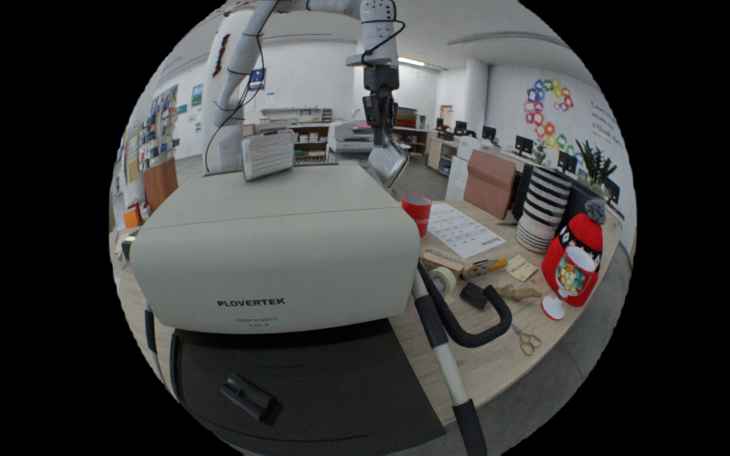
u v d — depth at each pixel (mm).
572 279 281
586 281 259
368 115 394
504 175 689
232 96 3306
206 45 3344
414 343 314
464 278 445
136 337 127
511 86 5957
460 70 8364
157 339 191
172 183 2609
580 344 965
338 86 7148
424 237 605
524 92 5482
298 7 349
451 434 683
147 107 1591
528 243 566
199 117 5811
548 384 781
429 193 3820
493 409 779
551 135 4956
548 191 481
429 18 3720
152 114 1554
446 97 9894
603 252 563
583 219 354
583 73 1949
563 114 4194
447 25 3926
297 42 5795
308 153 5568
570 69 2599
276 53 5773
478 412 789
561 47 1587
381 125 410
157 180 2194
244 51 397
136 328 156
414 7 3192
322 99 7222
